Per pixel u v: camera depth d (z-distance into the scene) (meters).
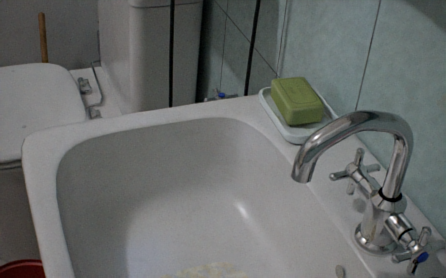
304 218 0.842
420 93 0.772
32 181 0.779
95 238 0.883
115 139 0.887
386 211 0.699
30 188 0.768
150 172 0.932
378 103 0.863
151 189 0.939
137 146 0.906
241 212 0.957
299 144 0.891
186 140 0.934
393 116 0.628
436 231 0.772
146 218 0.928
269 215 0.923
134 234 0.908
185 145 0.937
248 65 1.110
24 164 0.805
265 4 1.147
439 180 0.764
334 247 0.779
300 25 1.036
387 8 0.805
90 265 0.842
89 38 2.289
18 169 1.453
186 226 0.933
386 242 0.728
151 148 0.917
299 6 1.028
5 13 2.100
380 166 0.786
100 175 0.897
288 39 1.086
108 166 0.899
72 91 1.644
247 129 0.931
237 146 0.950
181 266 0.876
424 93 0.765
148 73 1.436
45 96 1.609
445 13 0.702
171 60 1.088
